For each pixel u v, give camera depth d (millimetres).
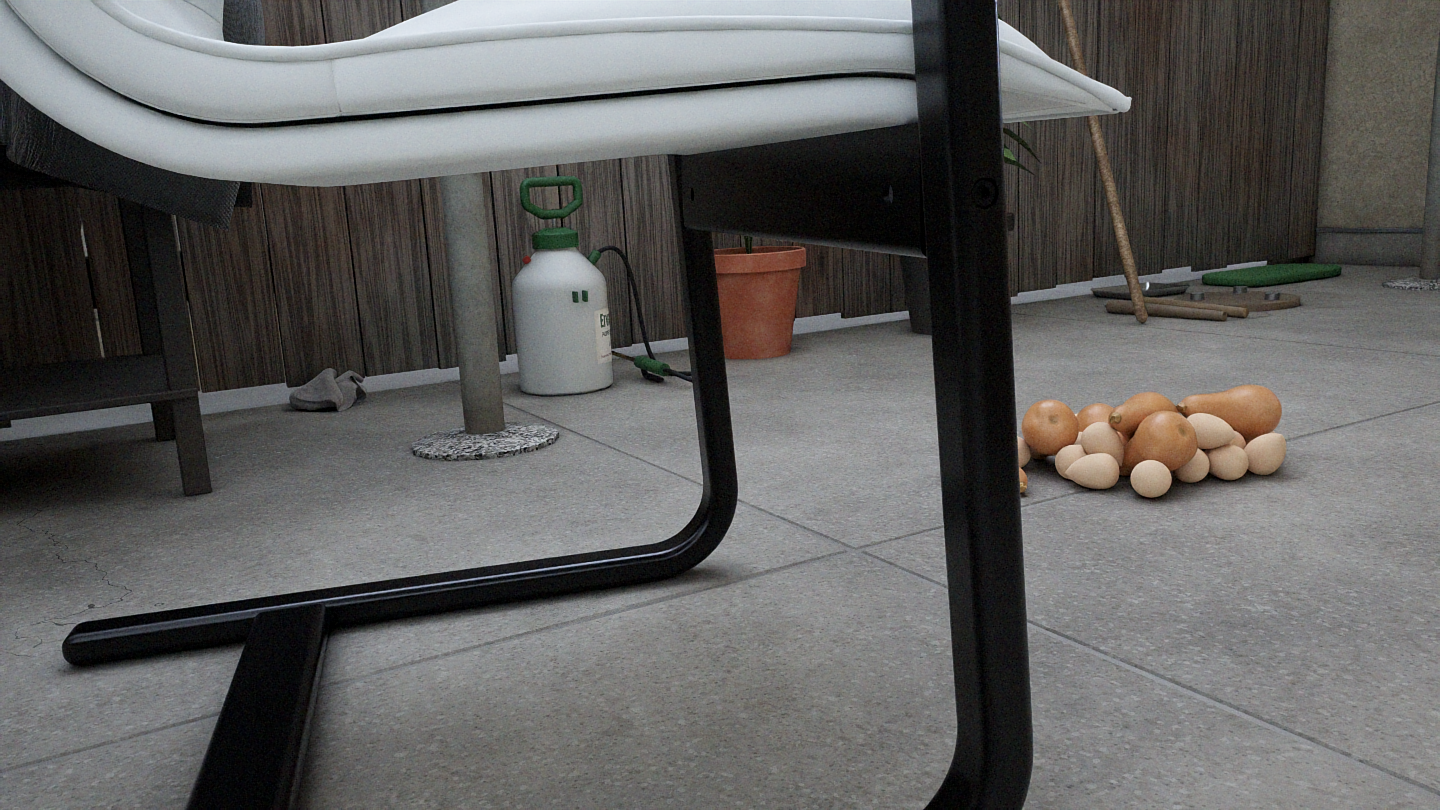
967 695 577
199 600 1104
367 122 490
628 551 1084
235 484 1549
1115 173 3180
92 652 953
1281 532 1137
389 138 490
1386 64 3428
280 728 766
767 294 2334
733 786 716
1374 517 1169
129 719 858
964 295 518
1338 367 1958
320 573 1163
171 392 1465
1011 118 660
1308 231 3657
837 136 641
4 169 1531
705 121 525
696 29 508
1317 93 3576
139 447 1819
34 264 1910
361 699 868
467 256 1637
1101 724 771
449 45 482
